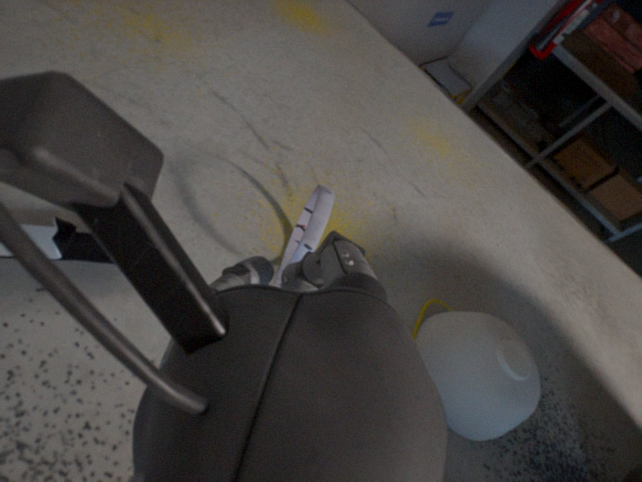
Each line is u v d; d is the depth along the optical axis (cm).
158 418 7.0
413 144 51.7
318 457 5.6
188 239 27.8
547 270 49.5
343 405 6.5
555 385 37.6
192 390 6.7
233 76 41.3
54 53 31.6
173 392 5.6
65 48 32.5
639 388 44.2
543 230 55.4
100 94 31.5
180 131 33.3
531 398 27.4
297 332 7.5
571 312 46.5
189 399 5.9
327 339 7.5
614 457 35.8
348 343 7.5
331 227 35.3
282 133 39.8
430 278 37.8
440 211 45.5
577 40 247.8
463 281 40.0
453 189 49.9
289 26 54.1
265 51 47.3
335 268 11.5
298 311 8.1
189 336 7.2
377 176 43.4
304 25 56.5
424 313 34.7
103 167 5.9
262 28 50.2
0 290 20.7
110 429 19.6
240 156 35.0
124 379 21.1
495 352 28.0
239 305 8.0
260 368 6.7
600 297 52.1
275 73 45.6
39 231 22.9
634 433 39.1
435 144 54.5
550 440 33.1
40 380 19.4
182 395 5.8
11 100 5.2
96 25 35.8
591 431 36.3
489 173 57.7
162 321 7.1
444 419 8.8
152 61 36.6
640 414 41.4
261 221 31.9
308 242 24.2
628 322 51.8
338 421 6.2
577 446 34.3
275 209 33.4
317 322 7.8
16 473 17.2
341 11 66.4
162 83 35.6
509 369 27.0
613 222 287.3
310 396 6.4
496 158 62.1
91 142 5.6
